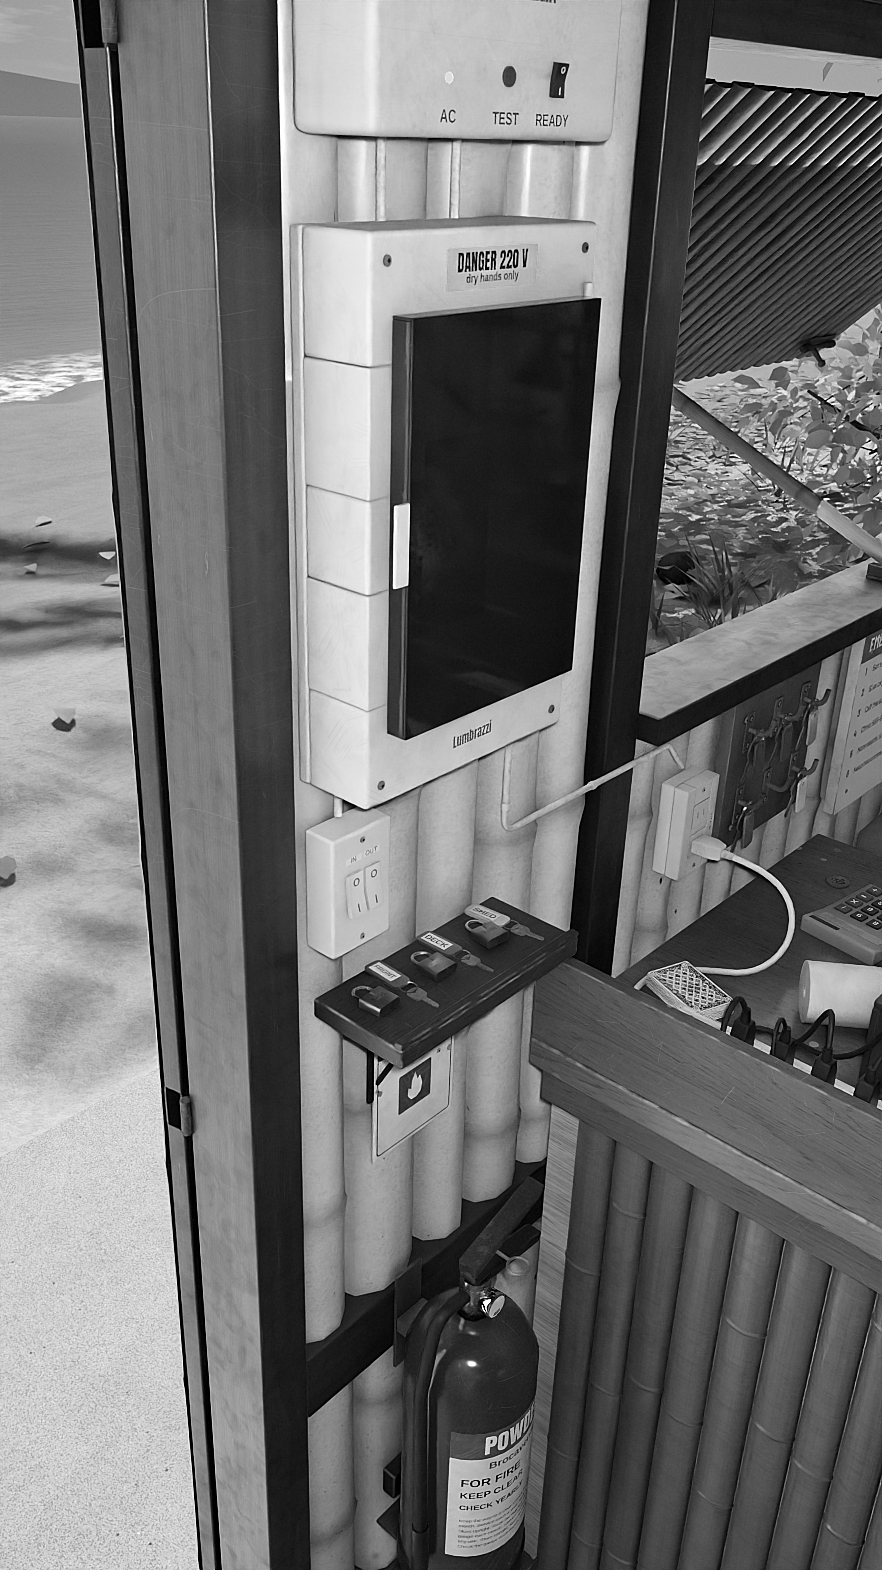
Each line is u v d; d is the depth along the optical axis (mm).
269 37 833
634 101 1133
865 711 1909
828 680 1851
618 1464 1588
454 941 1270
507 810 1308
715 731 1632
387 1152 1348
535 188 1087
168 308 902
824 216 1858
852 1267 1234
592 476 1261
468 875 1326
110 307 938
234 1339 1332
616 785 1470
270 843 1073
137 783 1112
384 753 1025
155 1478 1974
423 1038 1135
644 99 1166
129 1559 1862
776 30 1241
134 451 977
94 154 896
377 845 1127
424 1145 1459
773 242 1855
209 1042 1179
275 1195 1234
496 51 870
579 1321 1552
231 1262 1284
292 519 1001
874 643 1853
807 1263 1282
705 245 1736
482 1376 1361
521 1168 1634
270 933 1109
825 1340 1302
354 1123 1336
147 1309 2254
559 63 908
